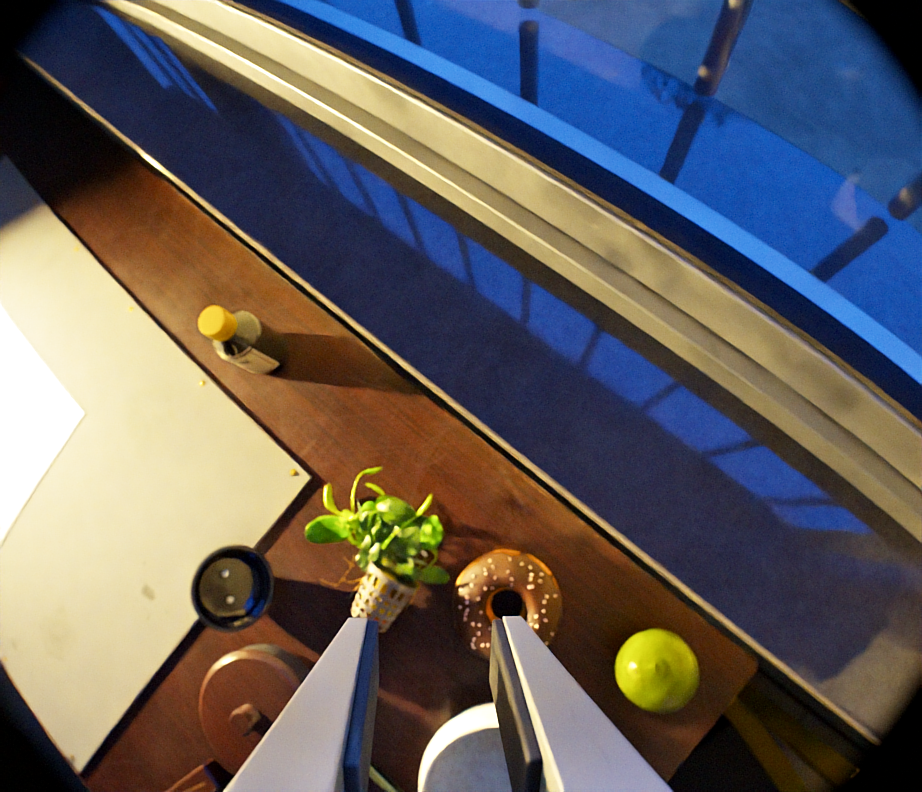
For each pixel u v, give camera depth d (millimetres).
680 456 240
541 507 484
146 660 505
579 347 260
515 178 236
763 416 238
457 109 228
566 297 266
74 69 382
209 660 499
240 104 333
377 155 305
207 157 327
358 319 282
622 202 205
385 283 284
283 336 556
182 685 497
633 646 400
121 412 576
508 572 435
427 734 453
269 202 309
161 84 353
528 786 56
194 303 596
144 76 359
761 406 230
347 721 60
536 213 251
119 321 605
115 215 651
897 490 201
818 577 218
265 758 51
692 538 231
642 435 245
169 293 605
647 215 202
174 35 362
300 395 548
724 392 243
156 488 547
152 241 629
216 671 456
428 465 510
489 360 265
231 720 425
